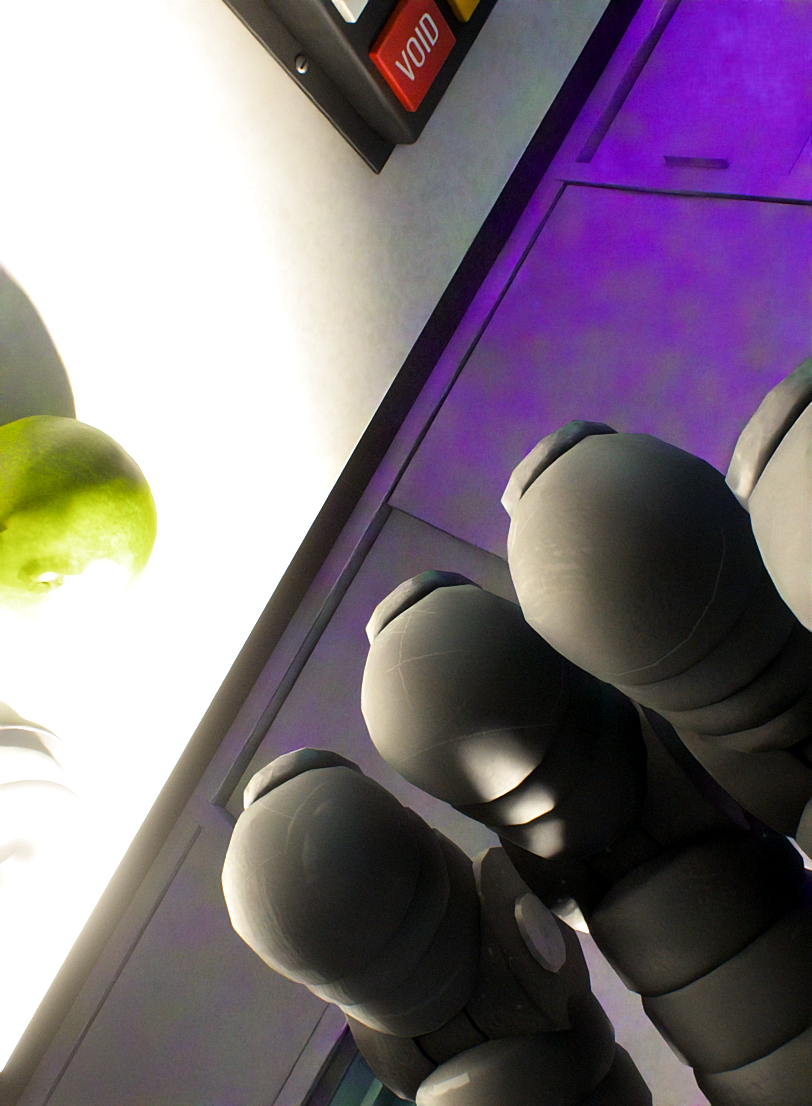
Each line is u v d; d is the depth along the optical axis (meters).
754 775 0.053
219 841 1.416
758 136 1.347
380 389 0.433
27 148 0.295
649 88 1.513
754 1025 0.058
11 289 0.306
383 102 0.349
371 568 1.480
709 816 0.061
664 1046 0.978
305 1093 1.175
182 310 0.351
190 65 0.321
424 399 1.601
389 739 0.058
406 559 1.443
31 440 0.279
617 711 0.061
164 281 0.342
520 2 0.409
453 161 0.415
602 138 1.536
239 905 0.060
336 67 0.341
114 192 0.318
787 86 1.350
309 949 0.058
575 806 0.059
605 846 0.062
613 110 1.530
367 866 0.059
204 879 1.417
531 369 1.410
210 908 1.388
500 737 0.055
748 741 0.051
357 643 1.438
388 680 0.057
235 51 0.330
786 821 0.054
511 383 1.424
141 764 0.414
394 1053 0.066
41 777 0.346
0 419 0.319
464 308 1.617
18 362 0.316
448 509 1.404
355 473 1.577
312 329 0.394
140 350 0.345
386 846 0.061
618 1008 1.019
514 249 1.521
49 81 0.292
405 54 0.340
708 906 0.060
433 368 1.616
